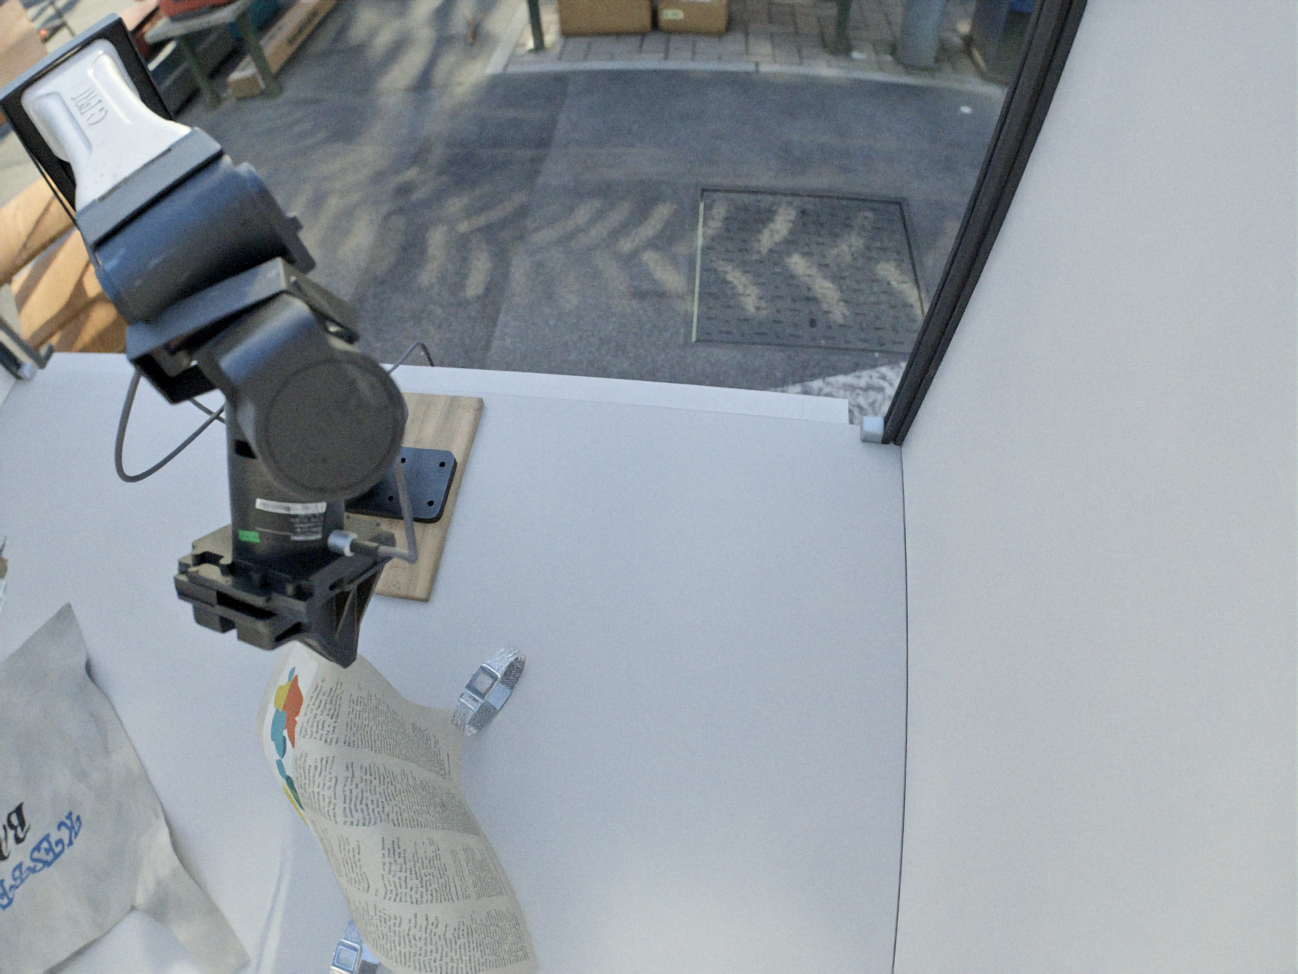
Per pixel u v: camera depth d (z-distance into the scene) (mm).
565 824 488
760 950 434
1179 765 185
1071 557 290
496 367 1635
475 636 565
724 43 2385
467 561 599
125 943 427
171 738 522
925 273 1732
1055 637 295
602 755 513
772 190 1915
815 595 569
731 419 658
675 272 1761
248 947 435
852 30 2436
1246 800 148
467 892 401
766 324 1666
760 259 1774
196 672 553
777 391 1560
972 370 450
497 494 630
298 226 270
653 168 1987
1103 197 270
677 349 1634
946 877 369
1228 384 185
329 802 361
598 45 2417
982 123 2091
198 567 289
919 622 519
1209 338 195
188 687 546
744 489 621
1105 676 245
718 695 532
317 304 260
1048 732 285
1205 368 198
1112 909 200
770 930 441
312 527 304
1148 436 234
